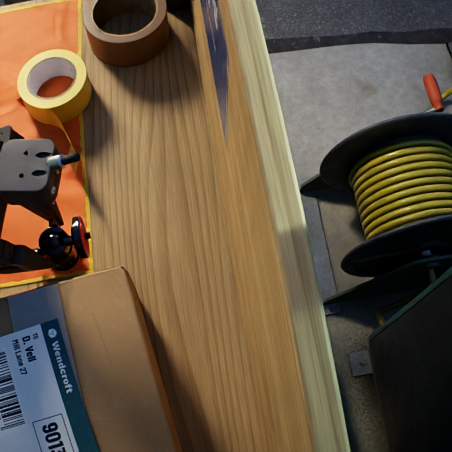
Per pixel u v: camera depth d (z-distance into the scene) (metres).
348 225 1.617
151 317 0.611
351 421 1.438
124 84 0.706
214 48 0.477
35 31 0.733
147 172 0.666
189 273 0.627
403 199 1.268
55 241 0.584
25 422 0.484
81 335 0.514
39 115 0.667
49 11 0.744
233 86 0.384
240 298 0.581
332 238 1.603
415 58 1.817
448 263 1.349
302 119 1.726
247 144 0.355
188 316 0.612
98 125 0.686
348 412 1.446
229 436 0.571
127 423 0.490
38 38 0.729
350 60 1.804
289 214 0.307
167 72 0.712
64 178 0.661
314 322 0.288
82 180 0.660
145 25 0.737
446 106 1.758
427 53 1.826
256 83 0.334
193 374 0.592
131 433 0.487
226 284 0.624
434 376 1.002
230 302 0.618
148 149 0.676
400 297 1.550
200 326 0.608
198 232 0.643
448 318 0.919
